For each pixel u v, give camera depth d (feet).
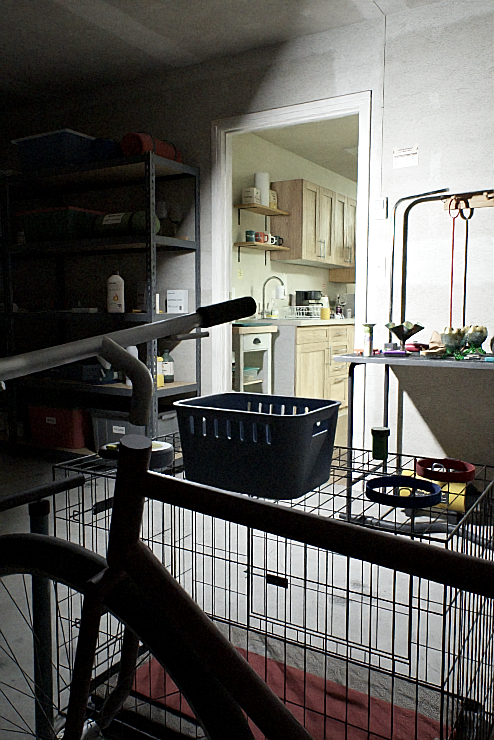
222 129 11.942
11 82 13.217
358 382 10.852
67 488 4.353
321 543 1.991
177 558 8.040
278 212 17.130
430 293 10.133
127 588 2.563
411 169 10.136
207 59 11.937
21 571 2.893
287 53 11.114
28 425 15.449
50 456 13.588
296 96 11.089
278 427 3.796
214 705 2.411
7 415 14.485
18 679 5.431
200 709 2.423
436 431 10.262
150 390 2.299
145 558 2.479
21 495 4.027
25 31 10.802
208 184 12.209
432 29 9.801
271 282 18.238
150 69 12.445
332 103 10.698
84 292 14.199
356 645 5.979
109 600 2.557
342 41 10.572
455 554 1.813
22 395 15.602
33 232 12.920
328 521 2.007
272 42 11.176
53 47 11.443
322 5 9.831
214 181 12.072
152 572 2.456
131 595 2.543
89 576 2.608
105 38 11.047
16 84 13.331
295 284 19.562
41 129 14.492
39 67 12.388
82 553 2.687
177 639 2.473
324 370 17.198
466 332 8.173
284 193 17.672
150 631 2.481
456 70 9.663
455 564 1.785
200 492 2.240
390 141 10.279
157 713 4.717
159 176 12.679
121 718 4.869
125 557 2.481
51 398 13.745
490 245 9.602
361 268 10.659
